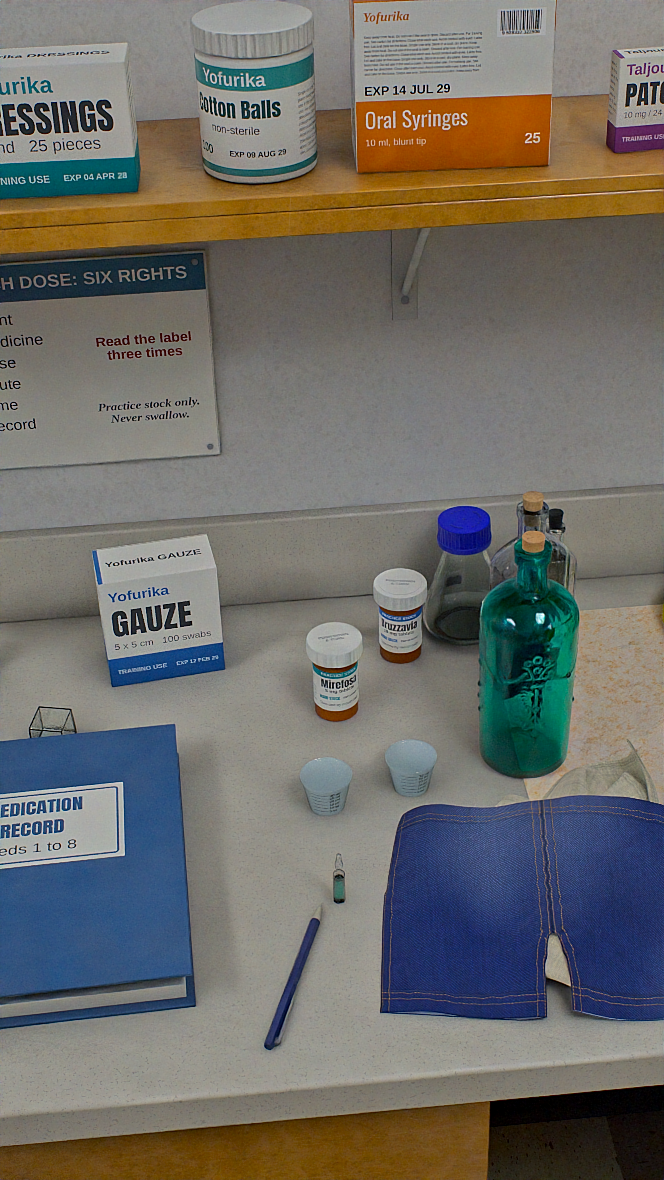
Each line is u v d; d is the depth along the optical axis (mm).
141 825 1312
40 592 1601
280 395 1524
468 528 1507
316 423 1545
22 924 1225
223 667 1541
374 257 1453
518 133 1222
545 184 1182
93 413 1509
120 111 1181
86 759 1383
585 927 1220
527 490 1609
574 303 1497
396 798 1385
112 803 1335
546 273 1477
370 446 1564
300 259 1448
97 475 1555
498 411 1555
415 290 1467
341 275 1460
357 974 1222
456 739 1448
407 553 1614
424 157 1230
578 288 1489
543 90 1204
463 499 1599
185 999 1203
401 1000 1194
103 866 1274
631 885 1270
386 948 1239
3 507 1566
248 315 1475
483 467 1589
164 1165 1206
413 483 1593
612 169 1229
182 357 1485
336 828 1356
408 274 1404
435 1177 1245
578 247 1466
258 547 1594
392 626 1518
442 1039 1168
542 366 1532
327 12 1327
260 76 1175
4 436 1515
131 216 1168
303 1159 1217
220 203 1168
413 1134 1212
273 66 1174
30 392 1491
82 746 1398
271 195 1171
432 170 1237
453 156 1231
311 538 1594
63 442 1524
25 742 1405
